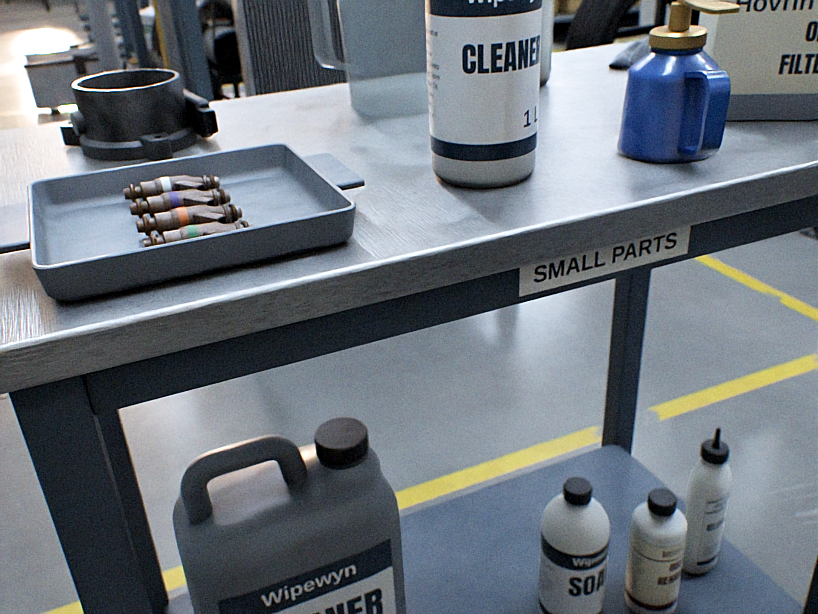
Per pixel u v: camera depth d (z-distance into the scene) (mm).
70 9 9433
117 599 555
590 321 2241
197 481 813
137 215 587
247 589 817
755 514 1542
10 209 540
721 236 661
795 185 630
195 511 828
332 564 850
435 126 610
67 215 594
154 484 1707
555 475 1337
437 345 2164
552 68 994
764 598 1095
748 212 662
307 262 508
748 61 714
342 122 813
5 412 1981
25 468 1780
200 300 467
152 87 715
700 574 1136
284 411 1923
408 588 1137
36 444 482
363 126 795
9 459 1812
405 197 606
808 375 1952
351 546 852
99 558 535
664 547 1004
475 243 528
